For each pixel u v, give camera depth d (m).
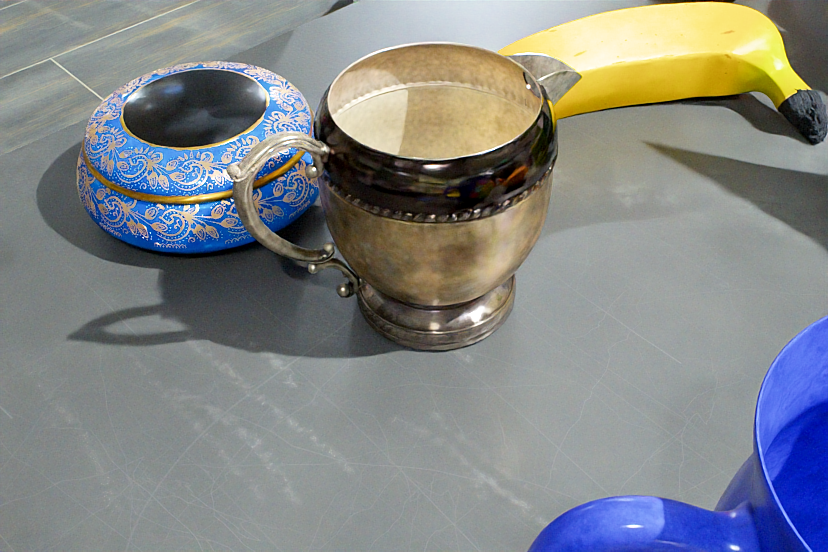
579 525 0.216
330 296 0.413
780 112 0.487
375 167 0.328
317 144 0.337
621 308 0.405
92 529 0.333
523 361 0.385
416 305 0.388
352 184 0.335
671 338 0.393
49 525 0.335
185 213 0.410
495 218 0.338
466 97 0.397
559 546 0.218
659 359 0.385
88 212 0.432
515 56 0.370
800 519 0.284
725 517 0.217
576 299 0.409
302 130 0.434
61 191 0.467
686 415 0.364
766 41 0.489
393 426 0.363
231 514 0.337
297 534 0.331
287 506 0.339
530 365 0.383
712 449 0.353
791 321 0.398
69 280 0.422
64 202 0.461
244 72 0.458
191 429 0.363
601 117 0.505
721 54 0.485
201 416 0.368
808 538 0.288
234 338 0.396
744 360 0.384
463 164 0.325
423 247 0.341
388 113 0.400
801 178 0.466
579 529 0.216
